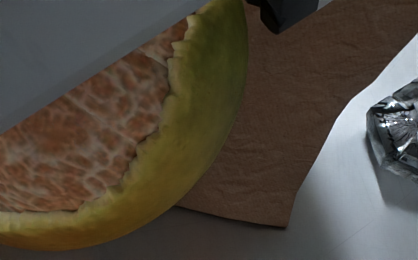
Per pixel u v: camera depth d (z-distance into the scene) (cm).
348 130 40.4
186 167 12.1
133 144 11.5
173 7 8.0
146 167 11.4
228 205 33.4
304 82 26.4
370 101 42.4
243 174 31.7
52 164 11.0
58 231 11.9
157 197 12.1
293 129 29.0
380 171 39.4
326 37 24.0
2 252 29.7
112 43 7.9
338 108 28.2
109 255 31.2
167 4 7.9
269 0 12.8
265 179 32.2
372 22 23.4
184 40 11.3
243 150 30.2
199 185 32.2
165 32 11.3
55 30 7.0
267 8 13.3
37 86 7.6
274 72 25.7
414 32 23.9
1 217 12.0
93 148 11.1
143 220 12.7
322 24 23.4
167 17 8.2
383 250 36.4
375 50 24.8
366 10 22.8
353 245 35.9
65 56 7.5
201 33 11.4
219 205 33.4
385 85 43.6
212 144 12.4
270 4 12.9
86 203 11.7
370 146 40.3
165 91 11.4
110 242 31.6
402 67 45.1
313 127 29.0
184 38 11.5
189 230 33.3
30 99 7.8
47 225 11.8
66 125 10.9
